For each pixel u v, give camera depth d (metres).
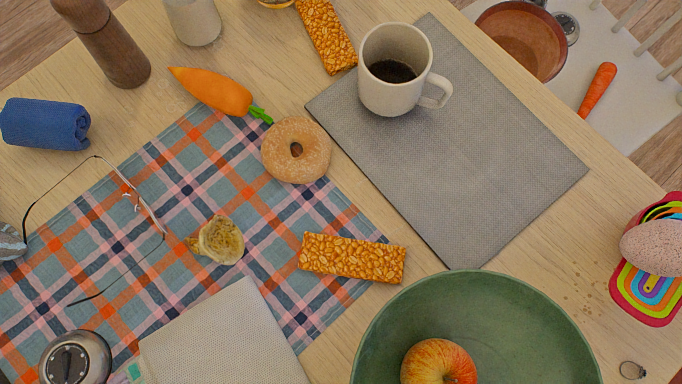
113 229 0.638
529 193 0.651
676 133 1.486
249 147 0.669
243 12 0.726
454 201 0.647
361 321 0.612
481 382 0.588
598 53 1.038
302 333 0.606
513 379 0.589
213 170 0.660
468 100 0.686
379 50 0.653
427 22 0.718
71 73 0.697
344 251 0.618
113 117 0.680
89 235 0.635
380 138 0.669
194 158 0.664
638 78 1.023
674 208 0.595
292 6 0.729
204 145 0.669
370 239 0.637
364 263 0.614
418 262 0.632
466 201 0.647
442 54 0.704
